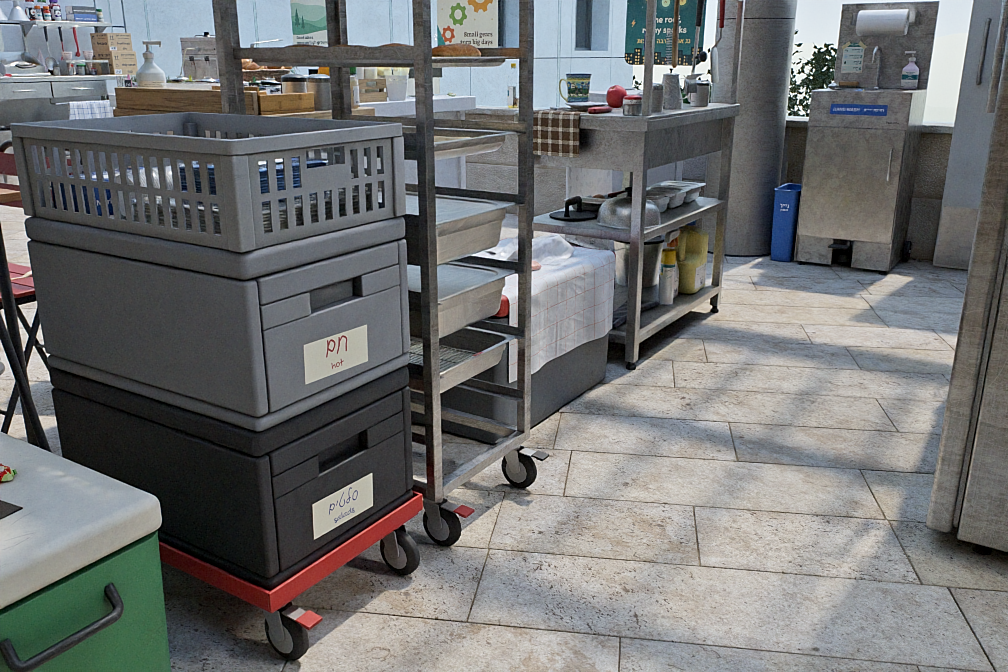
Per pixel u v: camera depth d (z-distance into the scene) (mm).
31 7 7244
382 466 1699
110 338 1562
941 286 4110
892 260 4347
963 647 1605
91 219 1518
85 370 1637
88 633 1196
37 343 2764
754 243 4687
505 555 1901
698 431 2528
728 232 4691
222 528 1521
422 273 1727
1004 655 1584
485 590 1777
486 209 1898
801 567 1857
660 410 2677
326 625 1668
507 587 1787
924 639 1627
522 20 1872
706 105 3290
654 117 2777
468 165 6080
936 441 2461
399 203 1607
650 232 2934
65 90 7125
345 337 1542
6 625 1125
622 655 1585
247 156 1300
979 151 4230
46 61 7271
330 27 2138
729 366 3056
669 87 3097
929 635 1639
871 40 4456
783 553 1909
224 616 1695
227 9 1861
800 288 4076
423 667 1554
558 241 2693
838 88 4512
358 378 1594
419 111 1629
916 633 1644
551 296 2484
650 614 1700
